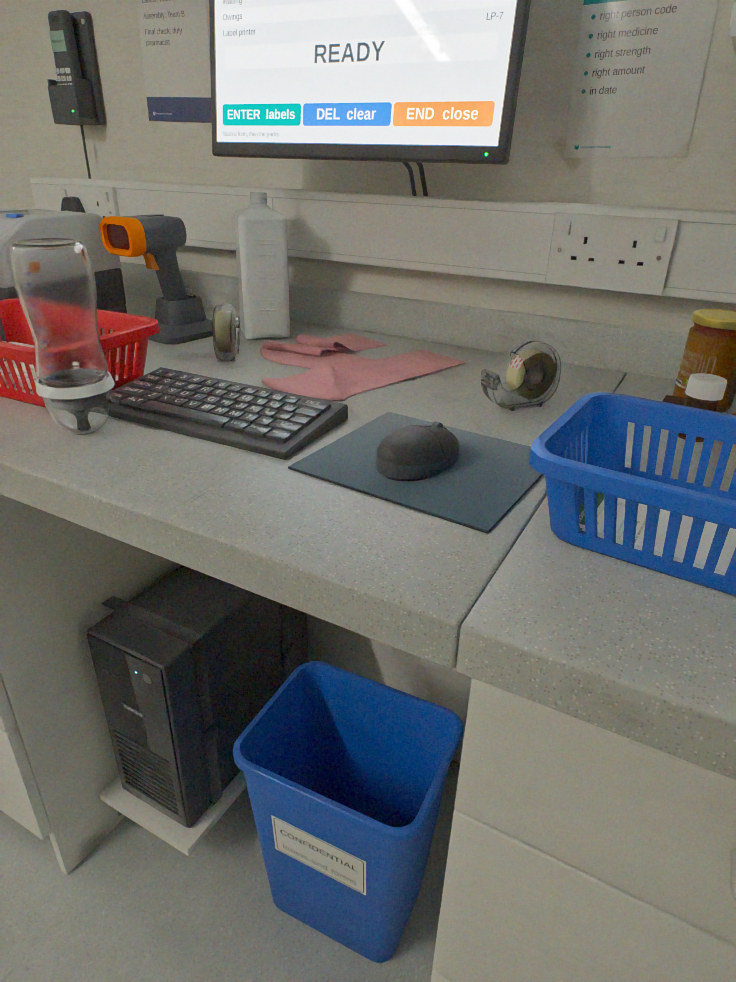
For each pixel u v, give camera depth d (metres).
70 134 1.229
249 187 1.046
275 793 0.927
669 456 0.551
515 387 0.731
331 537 0.485
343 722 1.125
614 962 0.505
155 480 0.562
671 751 0.358
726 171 0.759
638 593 0.430
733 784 0.388
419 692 1.374
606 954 0.506
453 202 0.884
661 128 0.771
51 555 0.960
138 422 0.680
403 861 0.882
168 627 1.021
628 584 0.439
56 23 1.094
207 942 1.072
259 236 0.929
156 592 1.105
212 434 0.638
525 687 0.391
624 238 0.792
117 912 1.111
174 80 1.069
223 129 0.876
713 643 0.387
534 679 0.385
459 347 0.986
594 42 0.770
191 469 0.583
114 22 1.084
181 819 1.114
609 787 0.436
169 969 1.035
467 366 0.896
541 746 0.452
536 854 0.499
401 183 0.954
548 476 0.464
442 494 0.545
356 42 0.764
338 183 1.003
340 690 1.099
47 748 1.048
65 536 0.974
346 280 1.064
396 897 0.934
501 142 0.730
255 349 0.950
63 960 1.043
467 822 0.525
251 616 1.124
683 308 0.838
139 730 1.056
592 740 0.427
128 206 1.172
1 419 0.681
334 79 0.789
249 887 1.154
